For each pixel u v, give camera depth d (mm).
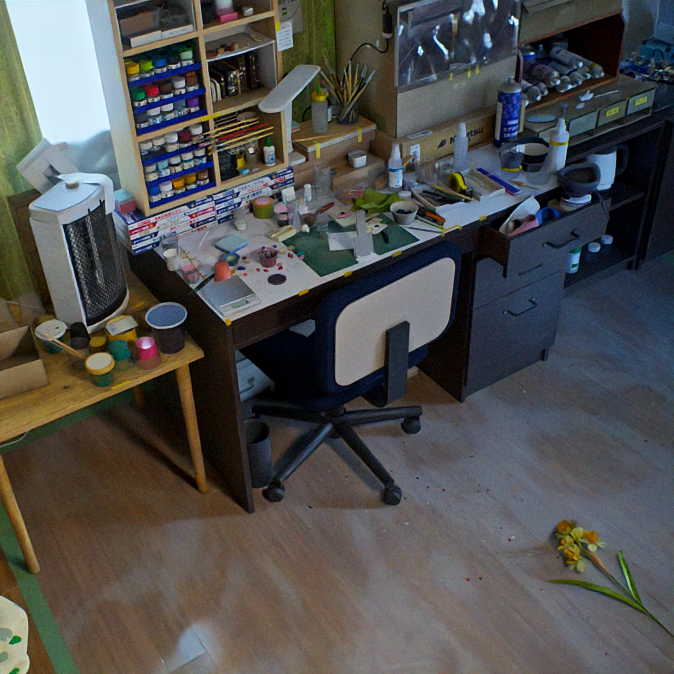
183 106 2234
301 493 2520
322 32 2675
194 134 2269
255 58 2302
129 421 2839
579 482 2453
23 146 2395
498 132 2591
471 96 2562
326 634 2145
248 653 2124
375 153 2615
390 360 2138
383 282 2000
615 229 3230
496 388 2796
